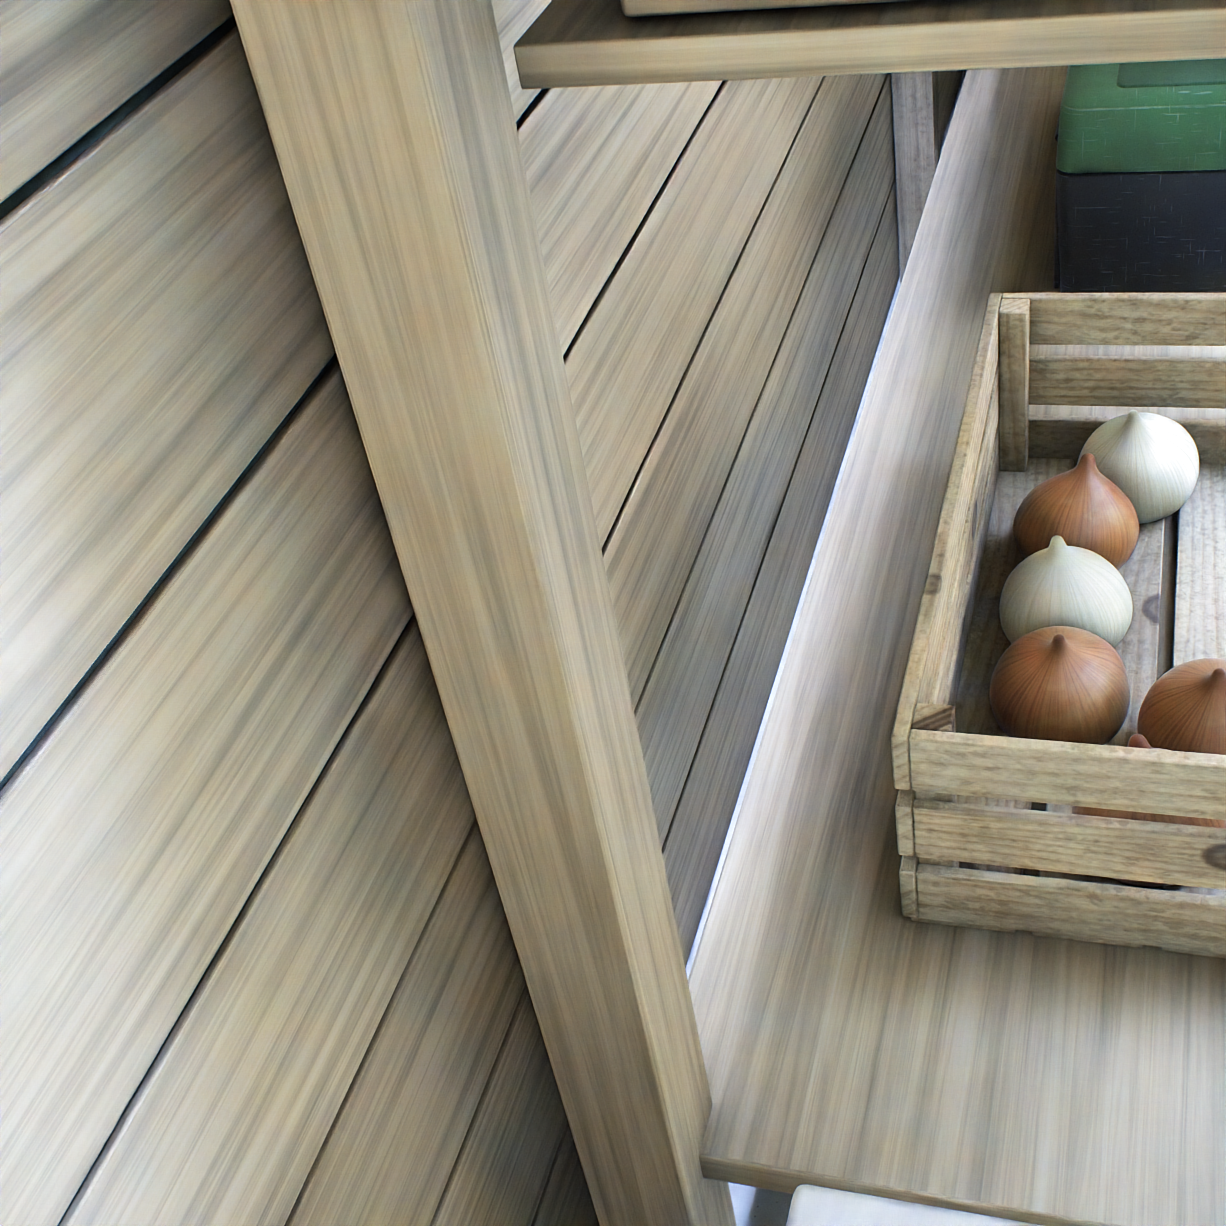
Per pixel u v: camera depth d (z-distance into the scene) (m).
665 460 0.958
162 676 0.476
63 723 0.434
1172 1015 0.749
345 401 0.573
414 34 0.389
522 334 0.464
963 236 1.379
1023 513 0.976
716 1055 0.771
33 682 0.420
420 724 0.651
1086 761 0.710
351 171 0.419
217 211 0.488
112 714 0.453
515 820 0.576
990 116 1.562
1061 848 0.749
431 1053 0.683
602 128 0.814
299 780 0.559
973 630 0.969
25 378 0.409
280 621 0.539
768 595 1.248
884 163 1.633
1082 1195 0.687
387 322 0.447
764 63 0.426
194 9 0.470
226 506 0.506
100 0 0.428
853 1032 0.769
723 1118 0.744
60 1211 0.445
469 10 0.415
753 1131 0.736
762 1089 0.753
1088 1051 0.741
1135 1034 0.744
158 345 0.463
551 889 0.597
